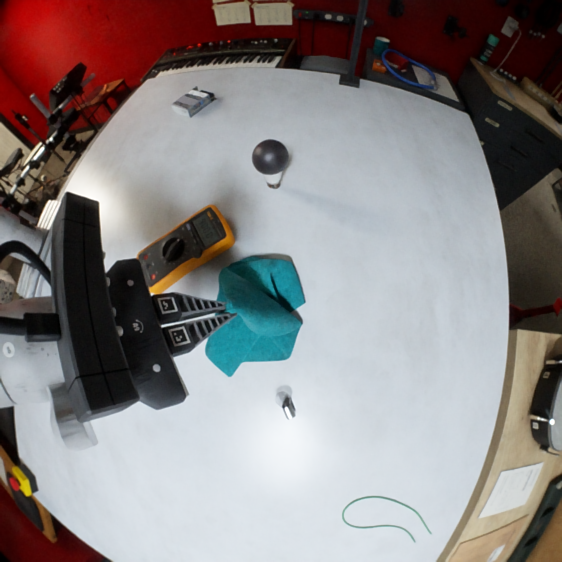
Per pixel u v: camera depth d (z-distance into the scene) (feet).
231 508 0.827
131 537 0.644
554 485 0.635
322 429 0.988
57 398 0.240
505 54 1.886
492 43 1.727
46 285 1.172
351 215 1.311
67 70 2.879
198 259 1.116
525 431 0.956
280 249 1.249
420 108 1.661
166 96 1.727
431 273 1.215
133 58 3.214
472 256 1.248
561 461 0.768
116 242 1.266
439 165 1.452
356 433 0.978
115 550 0.545
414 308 1.160
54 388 0.255
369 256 1.241
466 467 0.864
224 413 1.005
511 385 1.094
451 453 0.907
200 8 2.321
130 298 0.514
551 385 0.909
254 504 0.844
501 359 1.057
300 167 1.408
